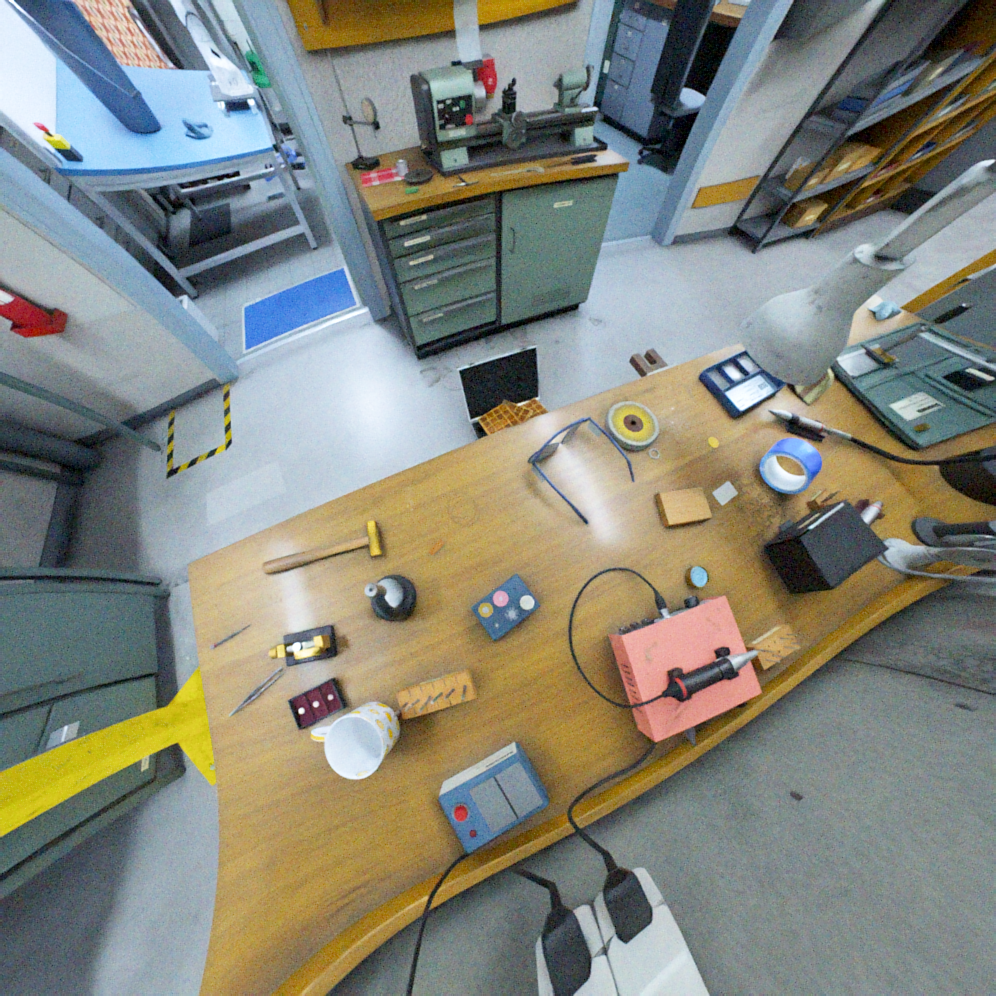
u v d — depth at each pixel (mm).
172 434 1757
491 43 1081
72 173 1615
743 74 1506
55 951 986
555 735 430
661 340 1918
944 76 1815
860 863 241
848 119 1752
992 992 202
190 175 1729
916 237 264
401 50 1015
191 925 970
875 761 293
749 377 654
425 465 595
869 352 654
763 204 2303
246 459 1667
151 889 1004
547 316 1982
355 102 1066
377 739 428
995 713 306
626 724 431
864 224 2499
